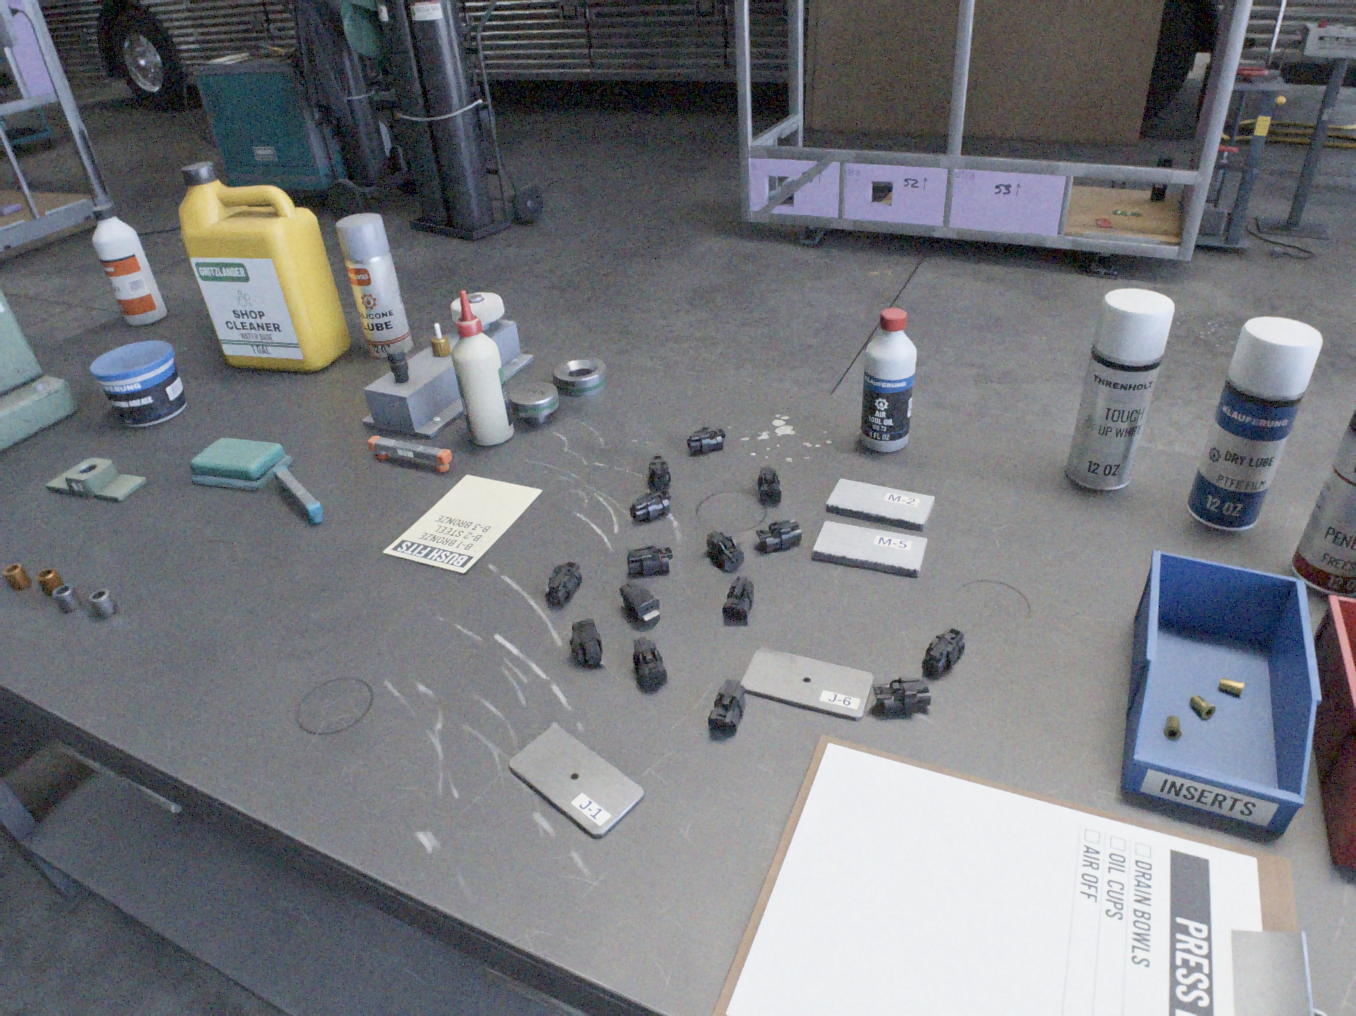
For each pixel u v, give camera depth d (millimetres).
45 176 7061
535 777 639
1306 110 6196
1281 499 864
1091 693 676
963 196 3723
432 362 1122
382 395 1064
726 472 968
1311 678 575
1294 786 555
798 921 536
